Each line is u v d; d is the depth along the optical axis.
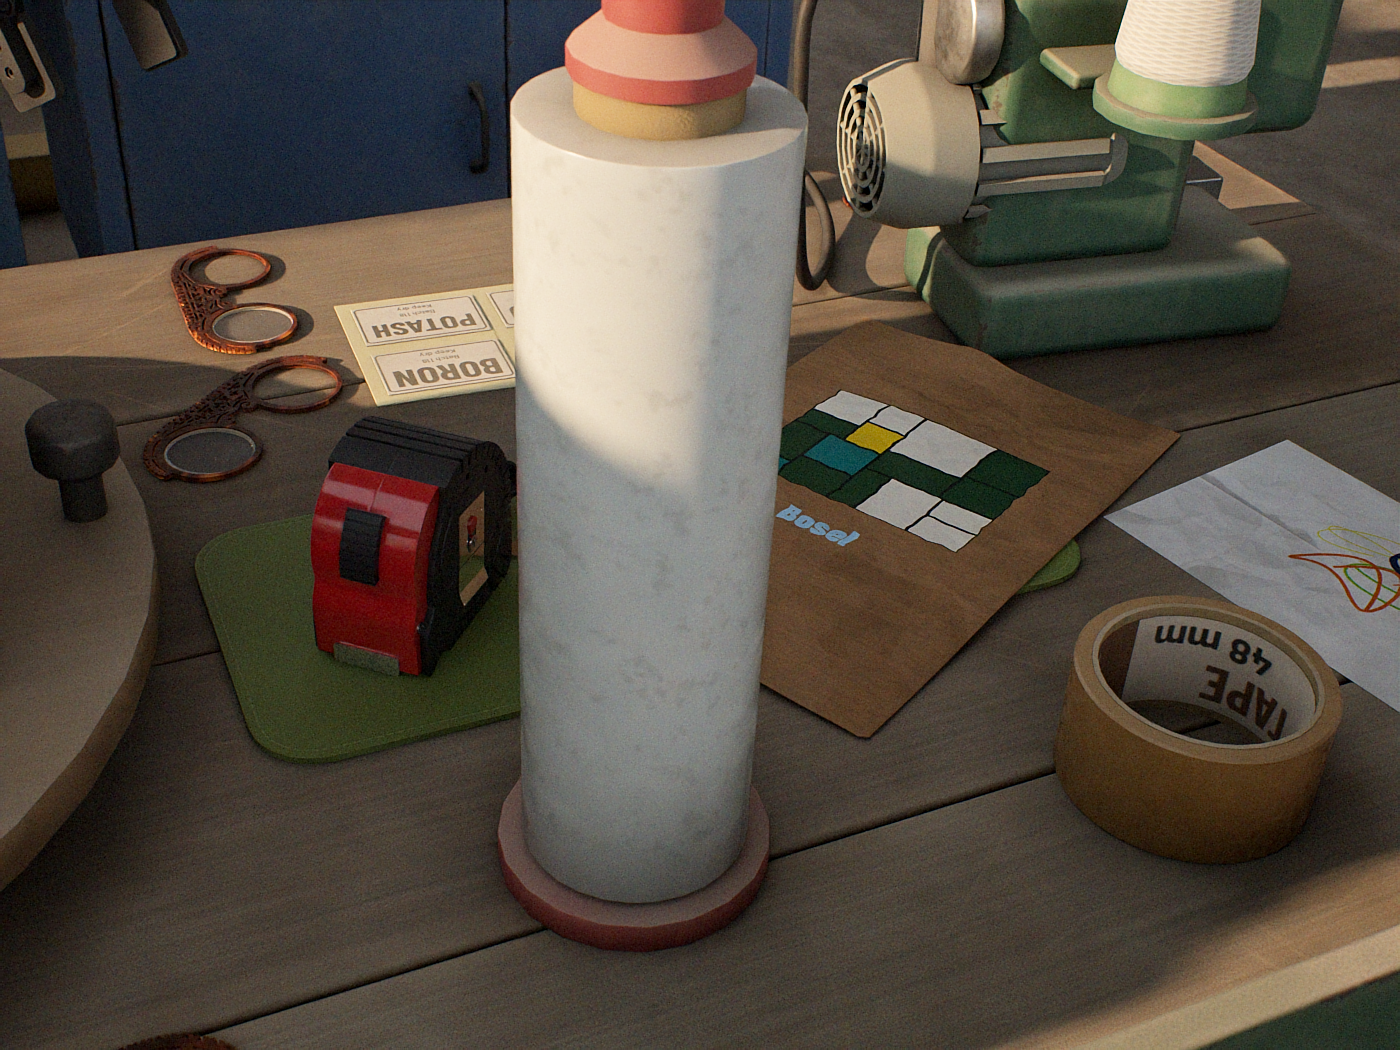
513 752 0.633
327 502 0.638
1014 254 0.875
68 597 0.620
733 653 0.514
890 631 0.697
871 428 0.823
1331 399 0.875
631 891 0.554
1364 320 0.949
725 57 0.425
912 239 0.935
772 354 0.465
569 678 0.512
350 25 2.222
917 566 0.733
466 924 0.565
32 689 0.579
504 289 0.930
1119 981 0.558
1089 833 0.613
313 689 0.652
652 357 0.444
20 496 0.670
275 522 0.740
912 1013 0.544
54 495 0.672
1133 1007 0.550
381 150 2.330
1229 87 0.748
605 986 0.547
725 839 0.560
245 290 0.917
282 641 0.675
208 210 2.273
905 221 0.854
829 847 0.601
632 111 0.425
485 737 0.639
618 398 0.452
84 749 0.559
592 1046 0.528
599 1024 0.535
